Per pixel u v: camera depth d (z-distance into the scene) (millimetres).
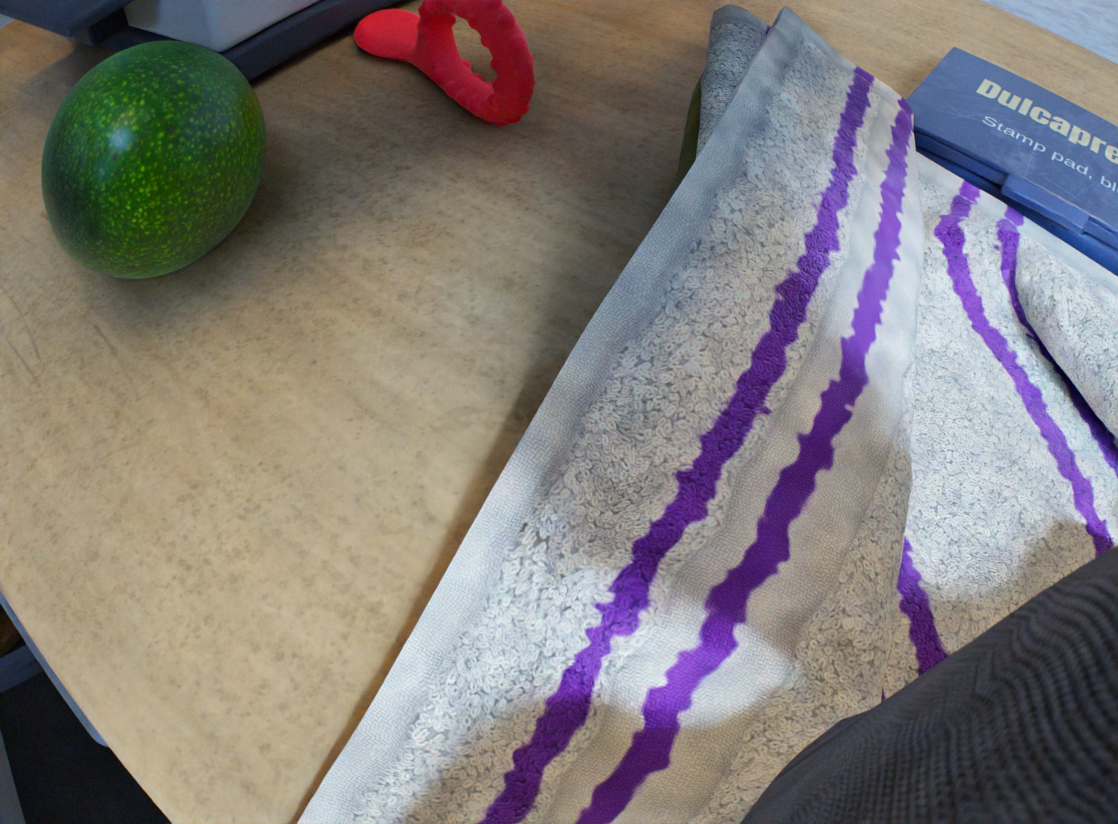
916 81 298
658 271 160
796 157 184
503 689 146
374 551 176
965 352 201
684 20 327
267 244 241
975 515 171
